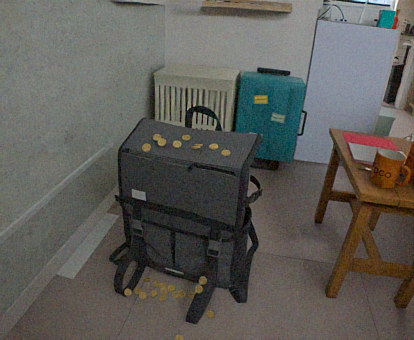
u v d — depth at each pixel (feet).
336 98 5.813
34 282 3.023
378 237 4.316
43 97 2.864
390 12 5.086
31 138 2.783
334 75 5.635
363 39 5.237
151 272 3.571
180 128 3.225
